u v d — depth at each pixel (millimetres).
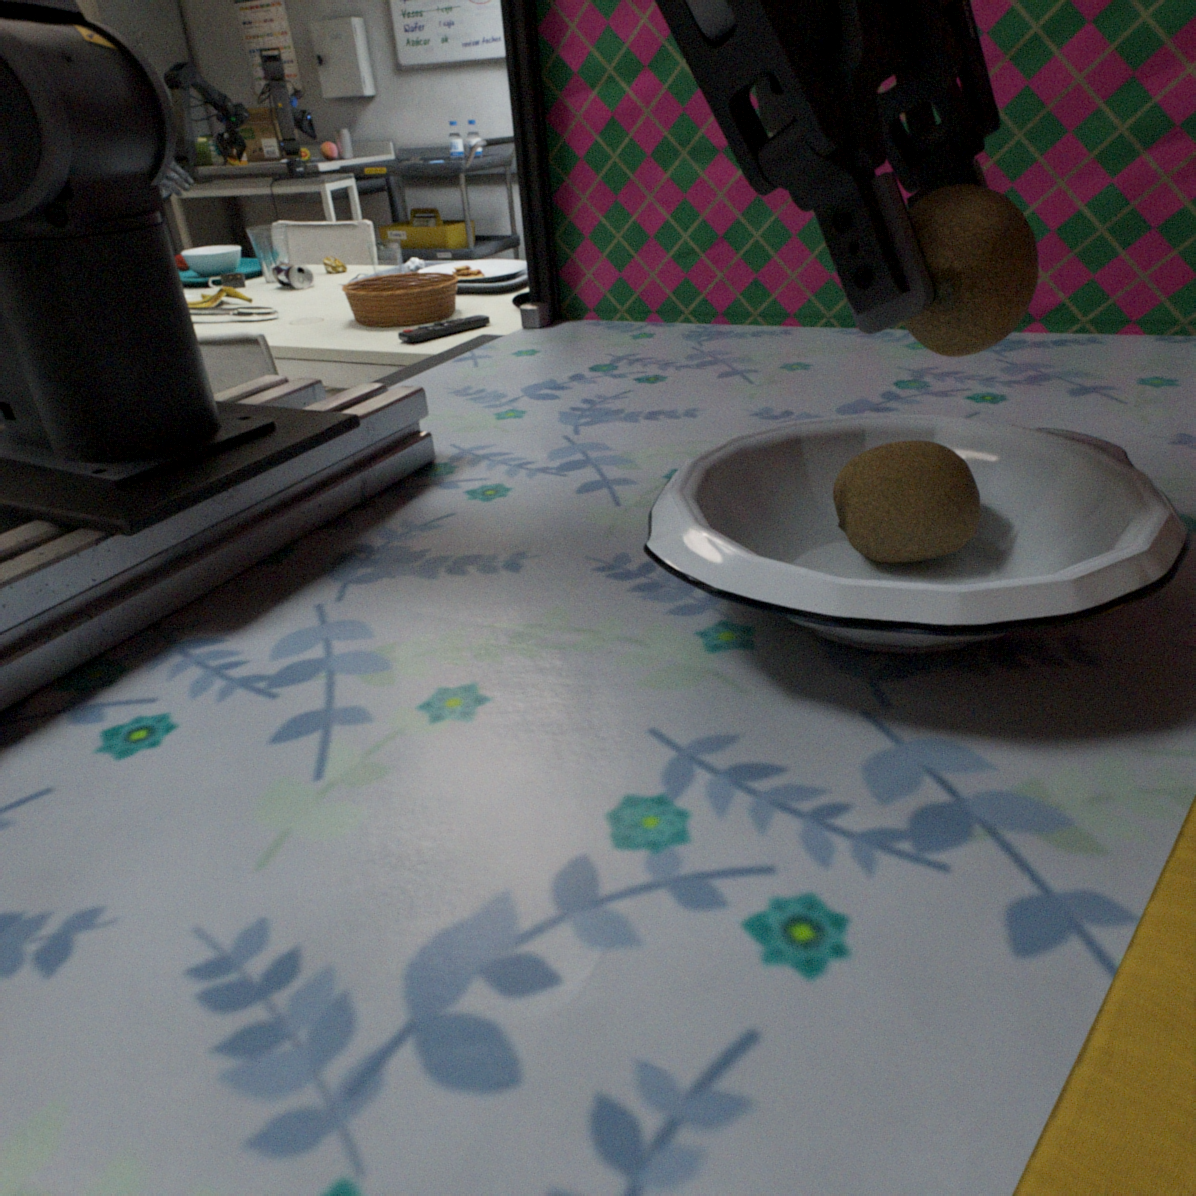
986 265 253
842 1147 163
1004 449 352
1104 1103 166
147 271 349
